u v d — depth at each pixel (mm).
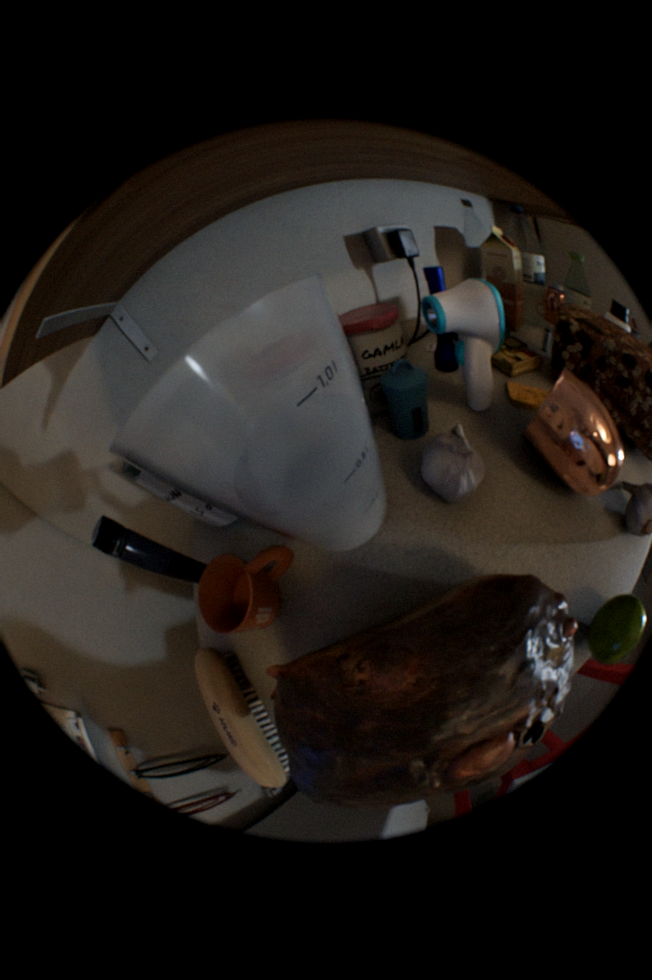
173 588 726
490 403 176
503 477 144
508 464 147
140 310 150
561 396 73
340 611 149
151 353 206
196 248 120
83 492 288
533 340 201
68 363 116
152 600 581
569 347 90
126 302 126
